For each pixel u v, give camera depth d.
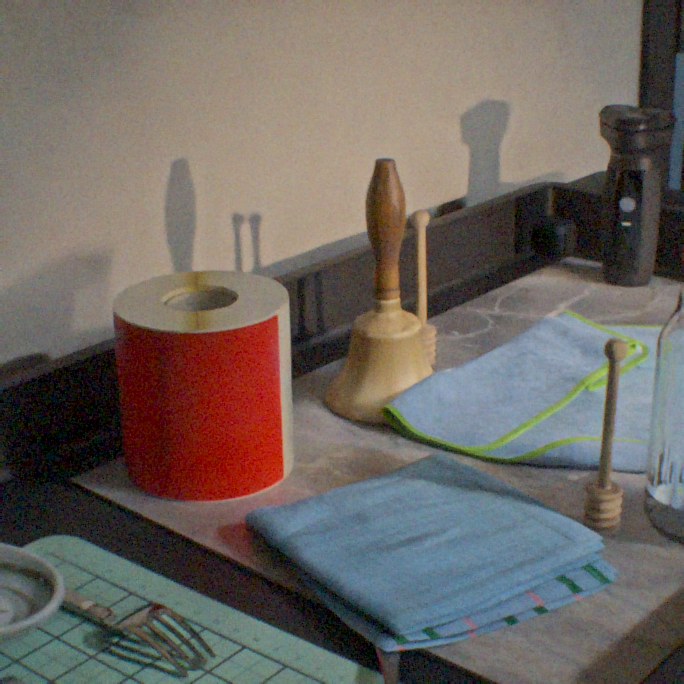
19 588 0.660
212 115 0.933
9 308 0.842
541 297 1.063
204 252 0.960
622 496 0.758
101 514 0.755
